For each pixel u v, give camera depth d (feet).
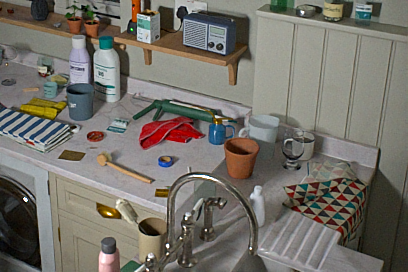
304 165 7.507
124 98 9.198
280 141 8.012
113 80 8.926
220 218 6.588
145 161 7.620
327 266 5.908
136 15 8.428
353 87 7.328
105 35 9.502
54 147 7.892
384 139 7.332
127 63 9.298
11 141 8.088
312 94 7.639
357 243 7.737
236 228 6.435
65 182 7.646
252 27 7.999
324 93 7.549
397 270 7.799
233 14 8.084
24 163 7.950
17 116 8.419
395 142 7.272
